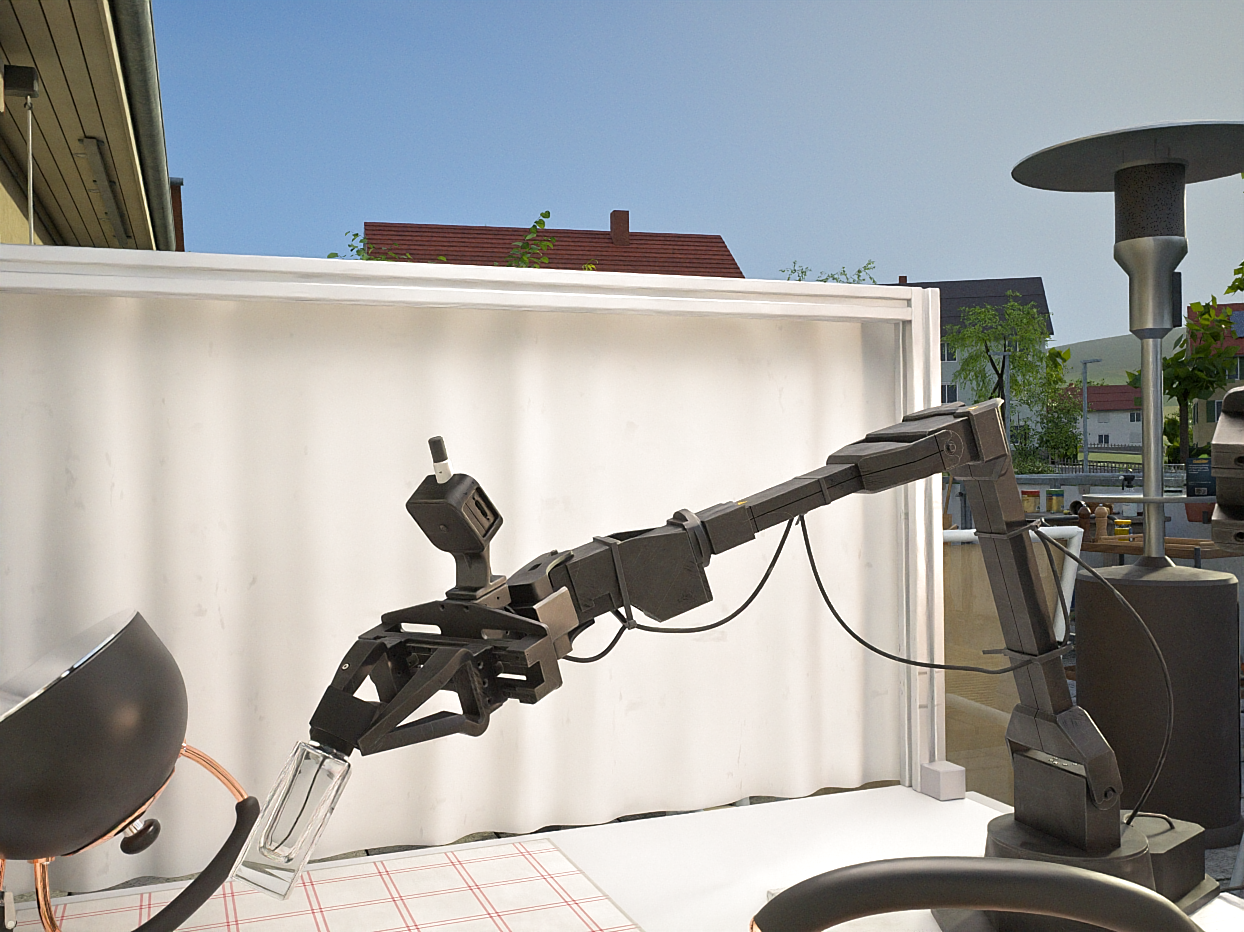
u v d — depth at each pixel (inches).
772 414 54.86
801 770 54.74
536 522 50.44
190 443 45.52
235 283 44.04
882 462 33.83
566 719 51.02
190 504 45.52
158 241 360.52
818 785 55.92
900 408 56.00
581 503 51.16
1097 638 138.40
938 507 55.48
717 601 53.58
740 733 54.45
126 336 44.86
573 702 51.03
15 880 43.46
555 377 50.98
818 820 51.14
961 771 54.05
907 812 52.11
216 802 46.21
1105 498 138.20
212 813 46.09
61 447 43.90
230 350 46.37
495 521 28.91
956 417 34.89
